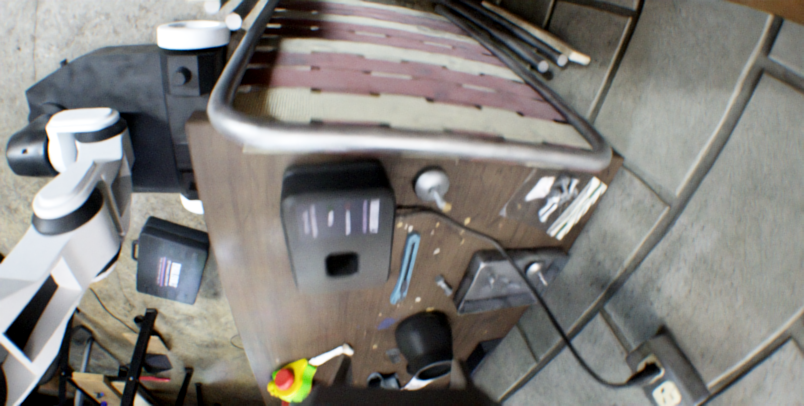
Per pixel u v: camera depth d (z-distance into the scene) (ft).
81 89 2.081
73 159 2.091
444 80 1.383
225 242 1.135
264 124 0.736
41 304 1.184
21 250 1.112
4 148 2.414
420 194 1.148
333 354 1.858
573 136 1.306
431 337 1.640
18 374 0.967
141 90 2.303
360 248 1.040
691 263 1.038
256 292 1.354
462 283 1.624
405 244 1.356
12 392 0.890
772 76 0.653
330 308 1.546
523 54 1.728
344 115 0.978
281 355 1.755
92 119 1.919
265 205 1.075
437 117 1.099
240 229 1.114
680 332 1.064
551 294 1.873
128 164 2.216
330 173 0.964
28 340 1.054
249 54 1.072
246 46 1.084
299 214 0.894
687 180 1.055
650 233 1.241
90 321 4.698
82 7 1.974
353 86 1.134
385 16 2.123
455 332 2.025
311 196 0.877
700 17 0.866
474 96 1.318
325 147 0.796
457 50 1.828
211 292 4.931
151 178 2.870
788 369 0.610
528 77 1.602
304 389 1.748
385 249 1.070
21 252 1.104
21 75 2.061
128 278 4.295
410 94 1.182
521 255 1.536
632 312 1.313
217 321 5.462
